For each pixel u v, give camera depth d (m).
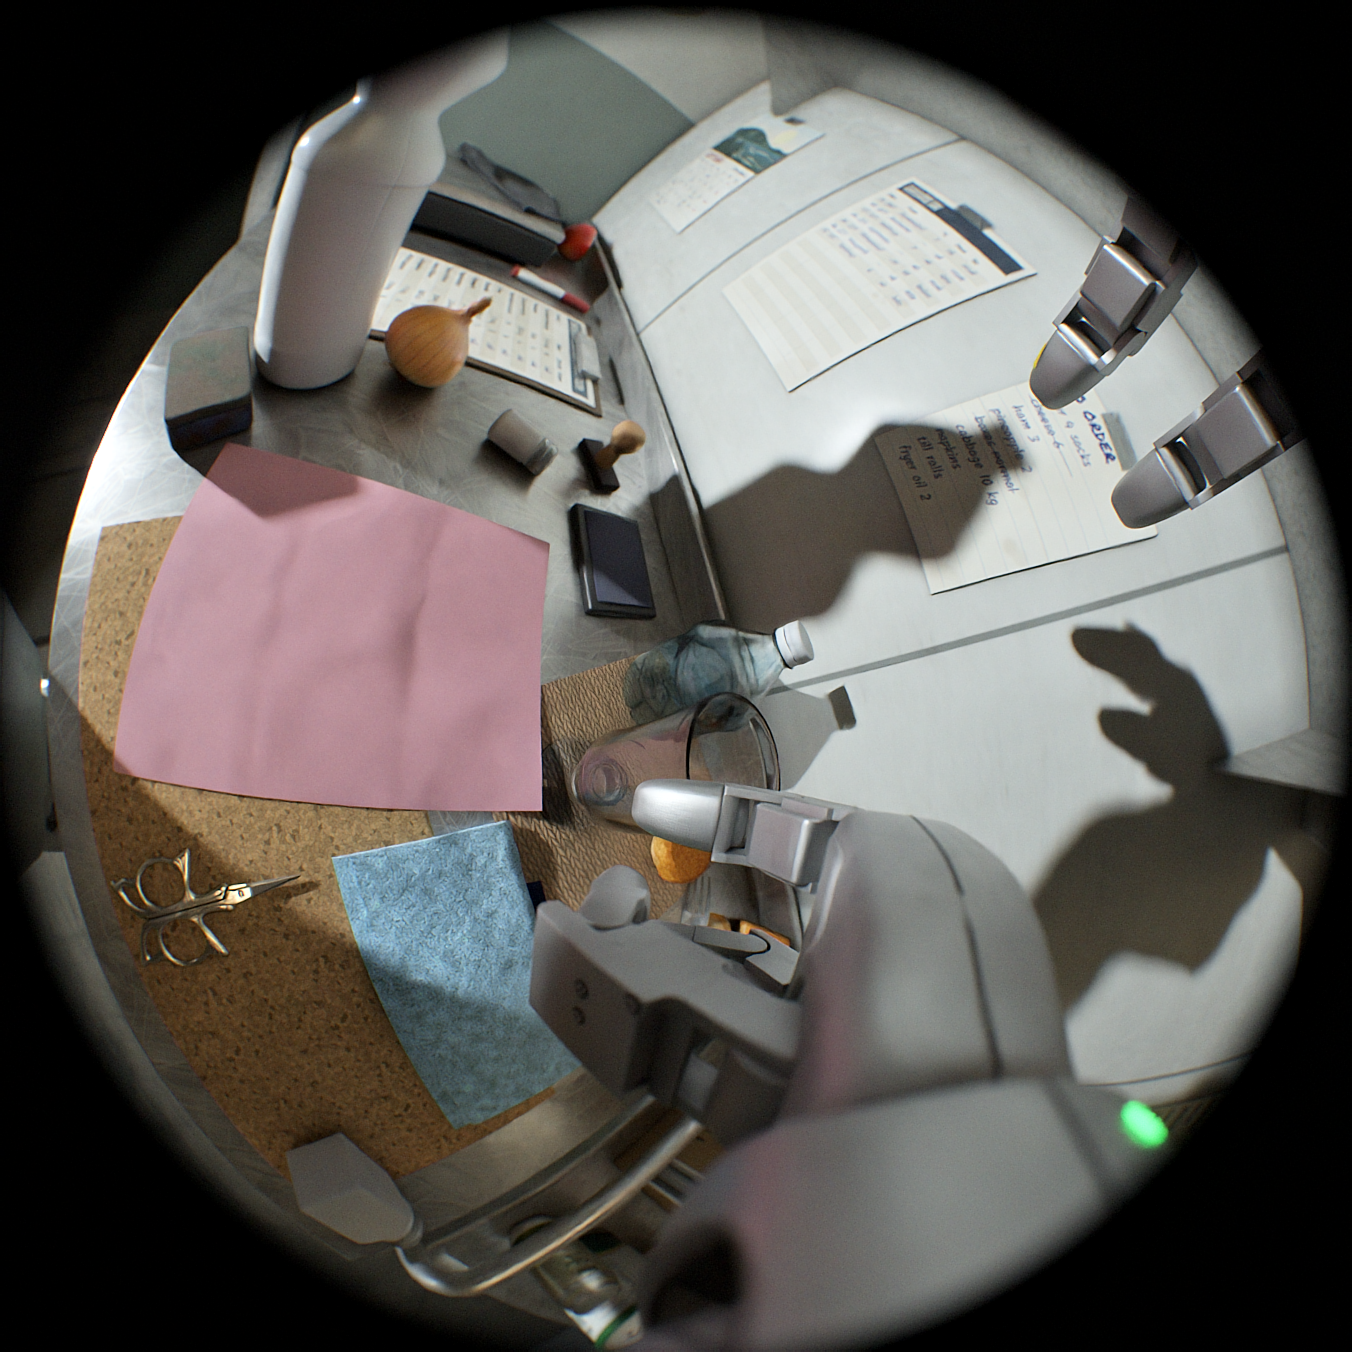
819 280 0.244
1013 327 0.150
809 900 0.375
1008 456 0.194
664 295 0.375
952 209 0.120
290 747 0.144
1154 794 0.142
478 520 0.258
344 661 0.175
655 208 0.339
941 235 0.145
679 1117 0.278
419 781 0.196
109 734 0.057
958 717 0.263
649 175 0.321
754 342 0.316
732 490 0.374
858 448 0.279
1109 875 0.167
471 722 0.228
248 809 0.119
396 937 0.154
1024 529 0.201
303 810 0.143
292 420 0.147
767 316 0.294
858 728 0.325
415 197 0.069
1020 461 0.189
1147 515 0.059
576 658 0.304
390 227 0.078
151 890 0.061
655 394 0.396
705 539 0.390
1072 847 0.194
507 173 0.228
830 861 0.073
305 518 0.160
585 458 0.351
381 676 0.191
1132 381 0.095
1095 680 0.180
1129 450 0.121
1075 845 0.192
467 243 0.264
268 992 0.093
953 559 0.245
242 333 0.083
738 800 0.132
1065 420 0.151
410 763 0.195
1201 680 0.110
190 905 0.076
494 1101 0.150
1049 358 0.064
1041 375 0.072
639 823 0.131
